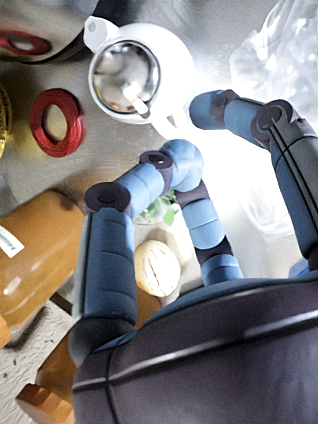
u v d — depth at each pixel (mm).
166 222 325
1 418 435
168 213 324
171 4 241
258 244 346
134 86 188
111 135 347
